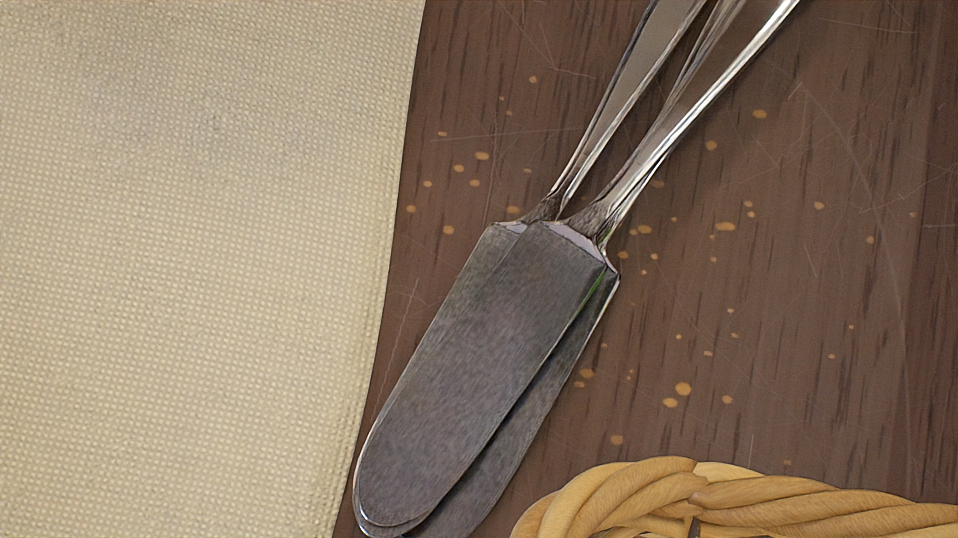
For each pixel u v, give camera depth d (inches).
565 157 24.99
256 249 24.44
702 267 24.60
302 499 23.50
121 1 25.43
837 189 24.97
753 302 24.48
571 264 23.97
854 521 19.93
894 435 24.01
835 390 24.16
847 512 19.99
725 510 20.05
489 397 23.57
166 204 24.59
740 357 24.25
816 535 20.01
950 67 25.54
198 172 24.73
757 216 24.83
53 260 24.33
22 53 25.17
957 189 25.03
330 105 25.06
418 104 25.15
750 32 24.97
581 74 25.35
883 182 25.02
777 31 25.19
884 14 25.75
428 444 23.42
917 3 25.81
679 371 24.17
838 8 25.75
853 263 24.68
